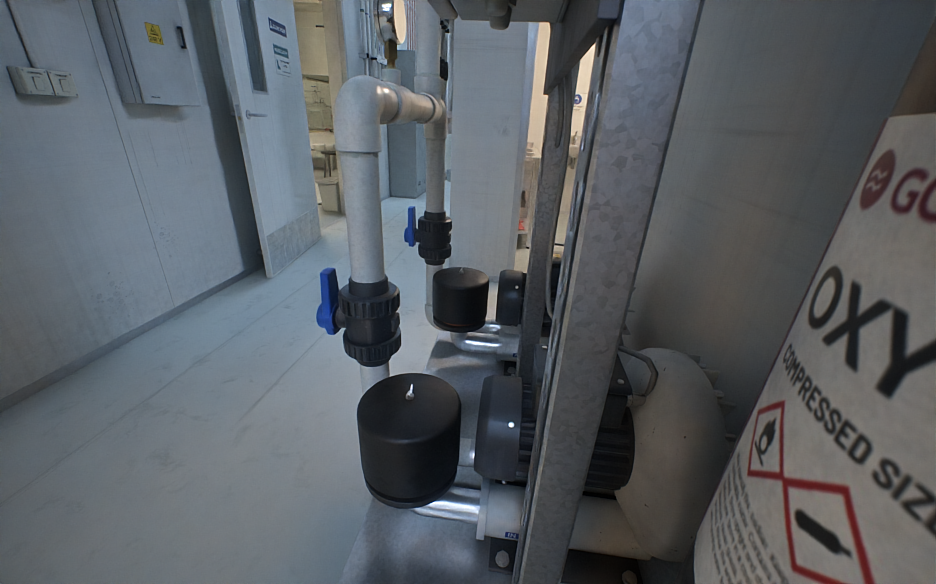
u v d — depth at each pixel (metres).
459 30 2.152
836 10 0.457
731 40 0.691
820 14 0.482
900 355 0.092
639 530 0.513
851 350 0.107
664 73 0.196
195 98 1.955
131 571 0.941
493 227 2.596
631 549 0.543
